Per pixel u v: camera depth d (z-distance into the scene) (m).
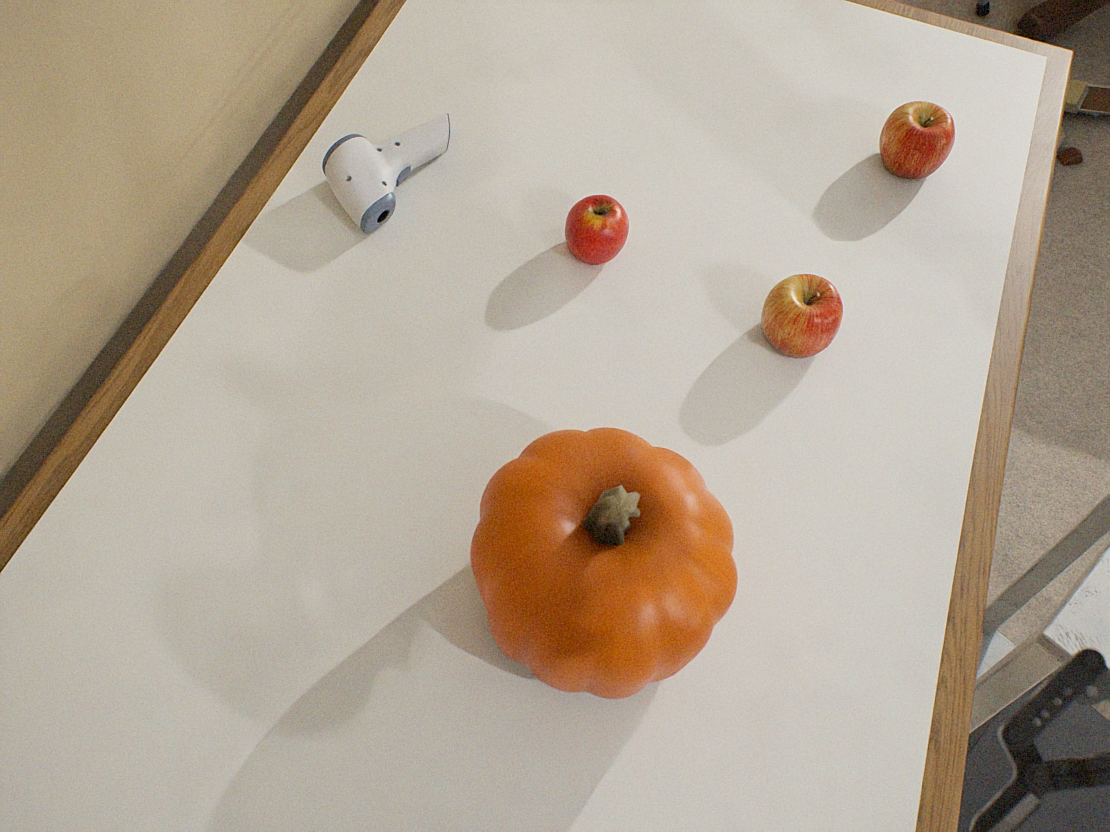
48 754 0.845
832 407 1.074
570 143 1.239
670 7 1.380
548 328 1.097
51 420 1.047
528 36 1.329
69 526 0.943
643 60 1.323
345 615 0.920
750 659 0.929
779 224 1.199
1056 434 2.002
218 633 0.903
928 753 0.903
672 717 0.897
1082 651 0.524
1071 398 2.048
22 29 0.834
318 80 1.357
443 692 0.892
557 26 1.343
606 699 0.900
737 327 1.118
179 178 1.117
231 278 1.097
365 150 1.138
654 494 0.848
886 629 0.954
